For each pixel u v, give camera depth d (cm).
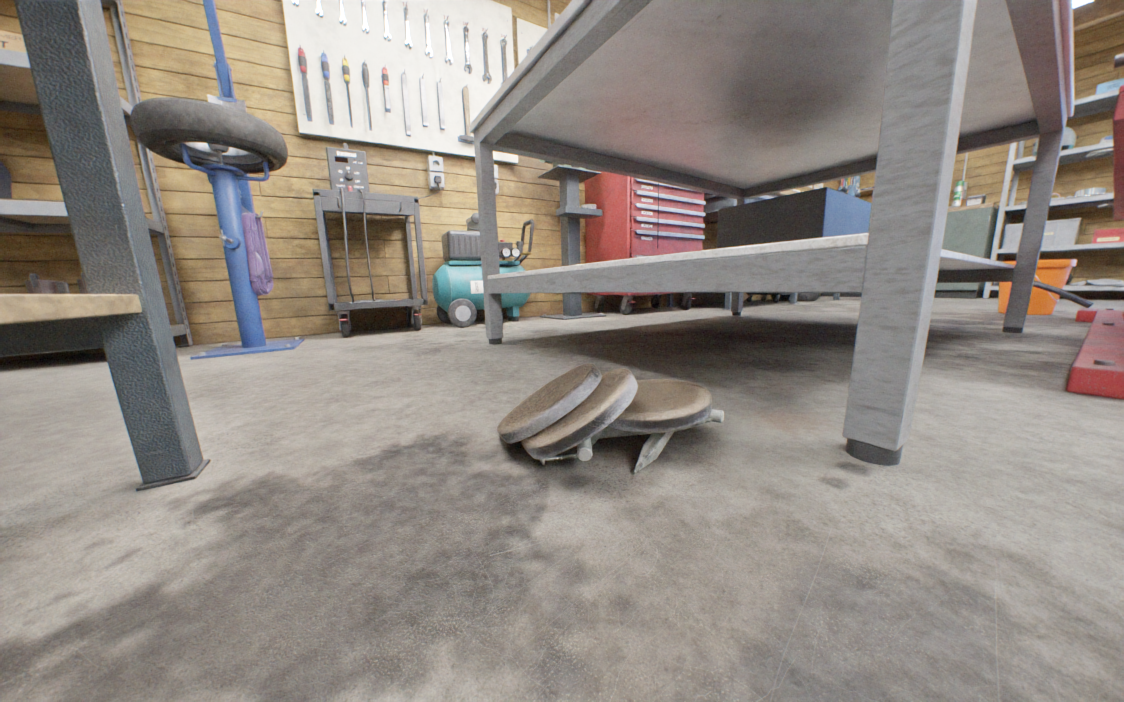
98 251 30.5
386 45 166.5
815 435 42.5
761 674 16.5
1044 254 307.4
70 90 28.1
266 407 60.3
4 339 28.7
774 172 158.9
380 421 52.3
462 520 29.1
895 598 20.0
